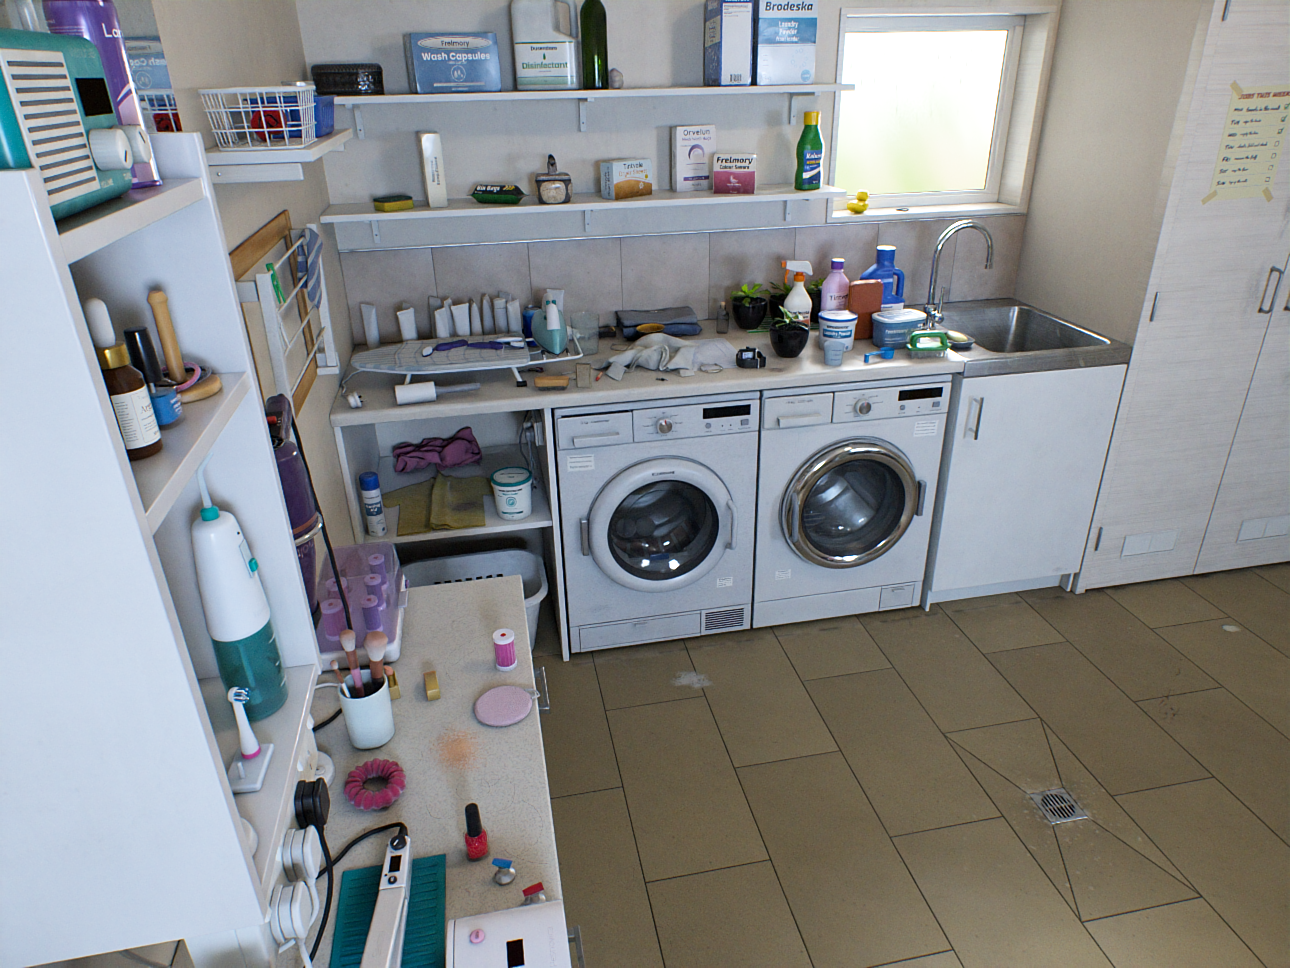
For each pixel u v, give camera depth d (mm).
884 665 2670
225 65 1579
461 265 2738
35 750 563
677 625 2766
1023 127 2959
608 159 2699
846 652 2733
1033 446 2700
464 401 2285
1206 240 2511
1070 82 2768
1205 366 2704
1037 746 2342
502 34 2494
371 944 909
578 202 2523
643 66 2605
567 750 2362
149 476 585
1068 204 2836
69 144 505
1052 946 1812
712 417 2467
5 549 503
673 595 2710
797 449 2574
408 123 2544
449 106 2546
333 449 2233
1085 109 2714
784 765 2296
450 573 2834
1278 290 2587
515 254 2756
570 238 2767
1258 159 2433
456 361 2327
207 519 779
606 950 1823
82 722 561
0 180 425
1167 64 2383
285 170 1367
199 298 757
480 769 1213
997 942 1823
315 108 1584
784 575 2763
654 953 1815
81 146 521
